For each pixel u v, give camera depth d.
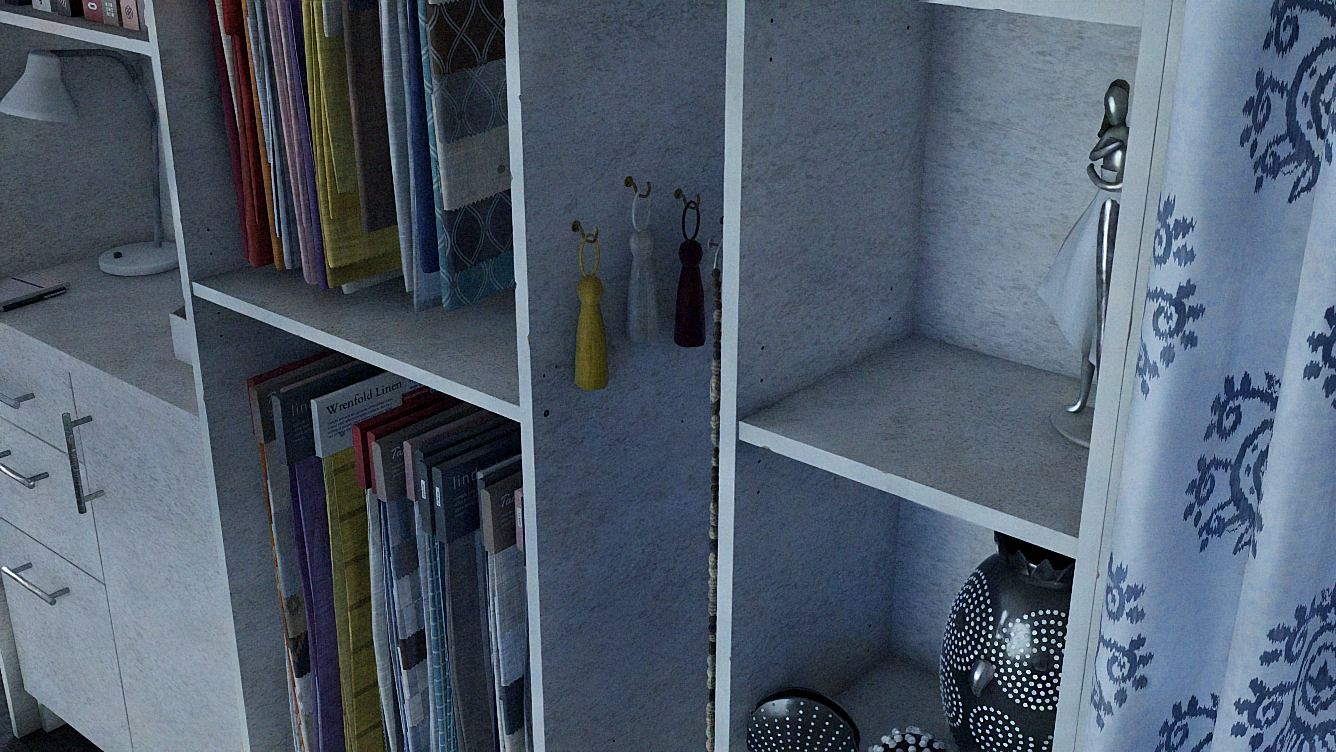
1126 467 0.960
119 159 2.676
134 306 2.434
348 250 1.738
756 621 1.441
